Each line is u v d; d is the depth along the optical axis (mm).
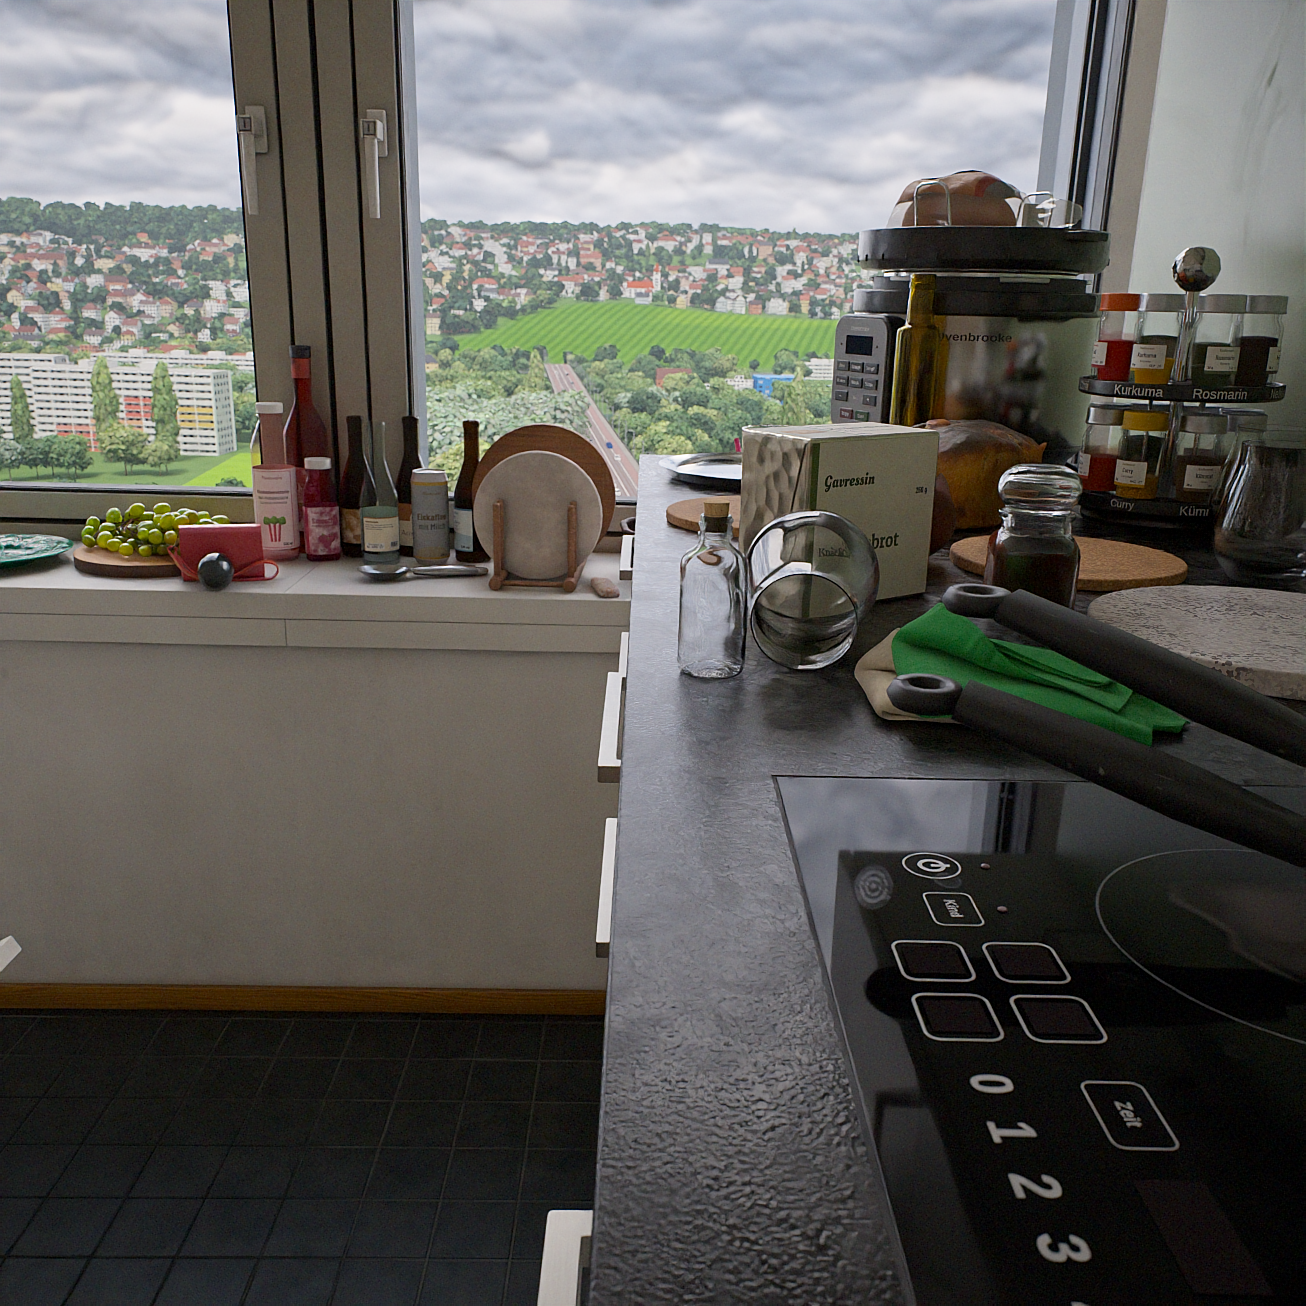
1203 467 1171
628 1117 327
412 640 1777
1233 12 1373
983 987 394
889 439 856
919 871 473
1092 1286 276
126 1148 1644
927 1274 278
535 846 1893
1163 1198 303
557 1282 374
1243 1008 386
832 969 402
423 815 1877
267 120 1892
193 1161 1622
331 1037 1893
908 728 631
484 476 1902
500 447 1888
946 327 1376
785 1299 270
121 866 1897
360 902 1918
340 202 1925
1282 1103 341
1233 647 737
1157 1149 320
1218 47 1406
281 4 1846
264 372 1999
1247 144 1331
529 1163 1630
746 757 586
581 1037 1907
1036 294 1334
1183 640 750
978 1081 346
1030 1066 354
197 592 1754
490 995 1954
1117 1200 302
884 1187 304
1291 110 1243
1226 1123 332
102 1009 1954
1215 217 1401
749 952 411
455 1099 1755
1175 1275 280
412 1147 1657
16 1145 1646
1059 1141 323
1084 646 488
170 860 1895
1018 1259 283
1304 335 1206
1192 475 1176
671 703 661
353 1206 1548
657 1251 282
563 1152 1652
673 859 477
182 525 1794
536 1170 1618
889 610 872
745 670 723
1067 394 1411
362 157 1908
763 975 397
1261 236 1295
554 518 1839
